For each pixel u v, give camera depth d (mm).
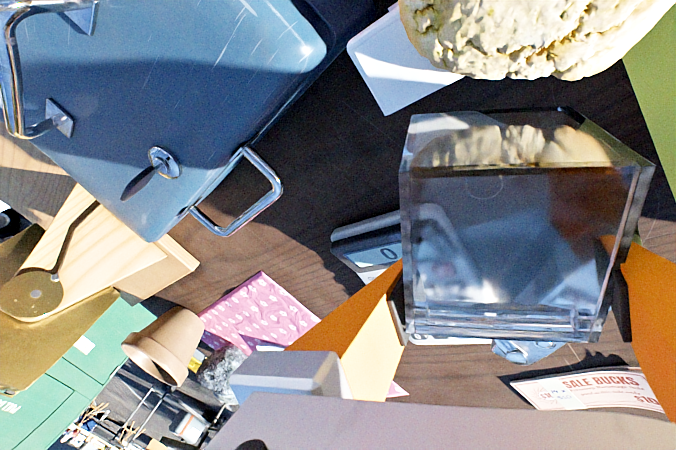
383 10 206
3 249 383
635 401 332
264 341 582
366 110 250
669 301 71
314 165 300
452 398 470
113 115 214
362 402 61
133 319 2408
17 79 176
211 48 159
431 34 126
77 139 247
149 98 193
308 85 233
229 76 165
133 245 450
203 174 222
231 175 349
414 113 239
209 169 217
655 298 73
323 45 157
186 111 189
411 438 51
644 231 229
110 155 243
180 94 183
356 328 99
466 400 460
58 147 264
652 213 220
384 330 110
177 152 214
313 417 61
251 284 475
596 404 360
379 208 304
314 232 358
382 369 105
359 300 115
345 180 298
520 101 210
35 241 402
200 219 271
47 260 382
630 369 309
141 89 191
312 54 152
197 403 4776
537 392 384
